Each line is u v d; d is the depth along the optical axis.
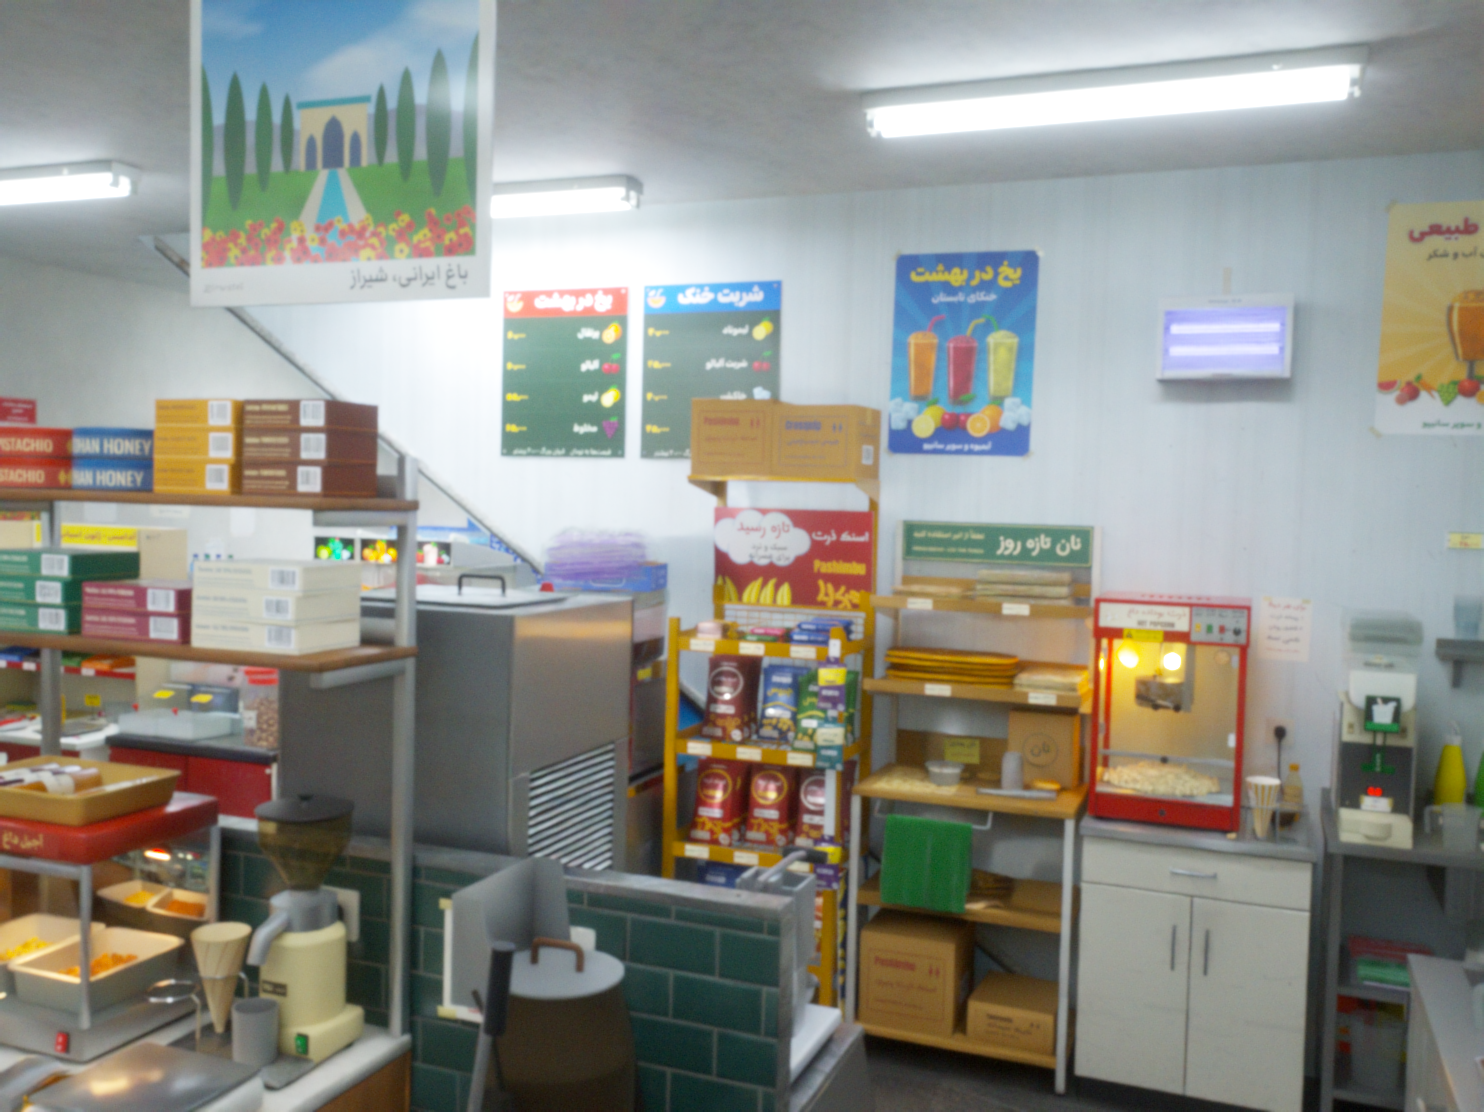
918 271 4.596
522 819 2.264
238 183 2.302
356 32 2.198
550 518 5.181
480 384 5.278
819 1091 2.182
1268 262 4.179
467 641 2.250
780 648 4.227
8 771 2.267
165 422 2.095
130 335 7.324
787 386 4.793
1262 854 3.755
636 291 5.005
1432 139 3.856
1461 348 3.989
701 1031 2.004
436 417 5.361
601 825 2.551
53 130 4.161
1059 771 4.290
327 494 1.991
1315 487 4.153
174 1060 1.914
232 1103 1.840
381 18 2.179
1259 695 4.236
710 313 4.890
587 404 5.095
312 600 2.026
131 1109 1.764
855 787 4.227
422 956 2.192
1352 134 3.821
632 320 5.016
